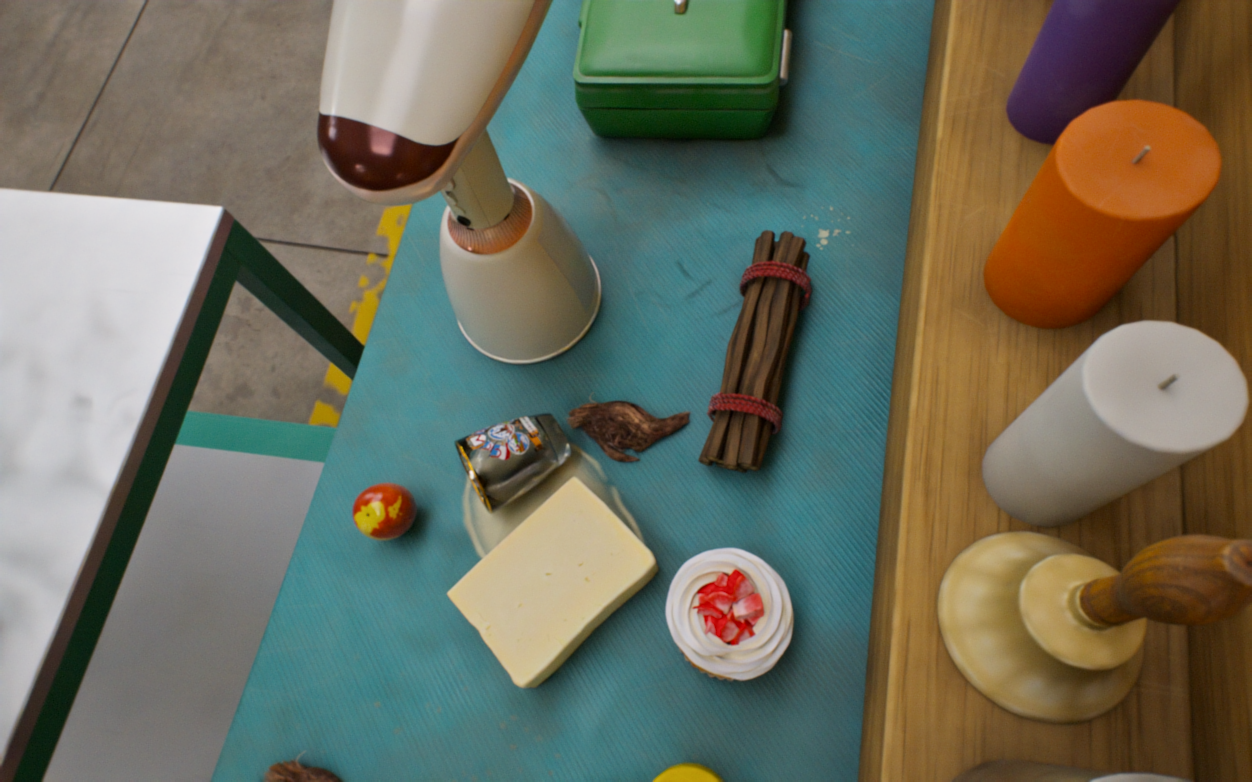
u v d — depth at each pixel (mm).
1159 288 422
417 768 454
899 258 525
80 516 535
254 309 1532
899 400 454
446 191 419
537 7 344
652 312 537
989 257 434
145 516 572
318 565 506
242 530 1020
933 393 418
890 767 360
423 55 332
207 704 946
